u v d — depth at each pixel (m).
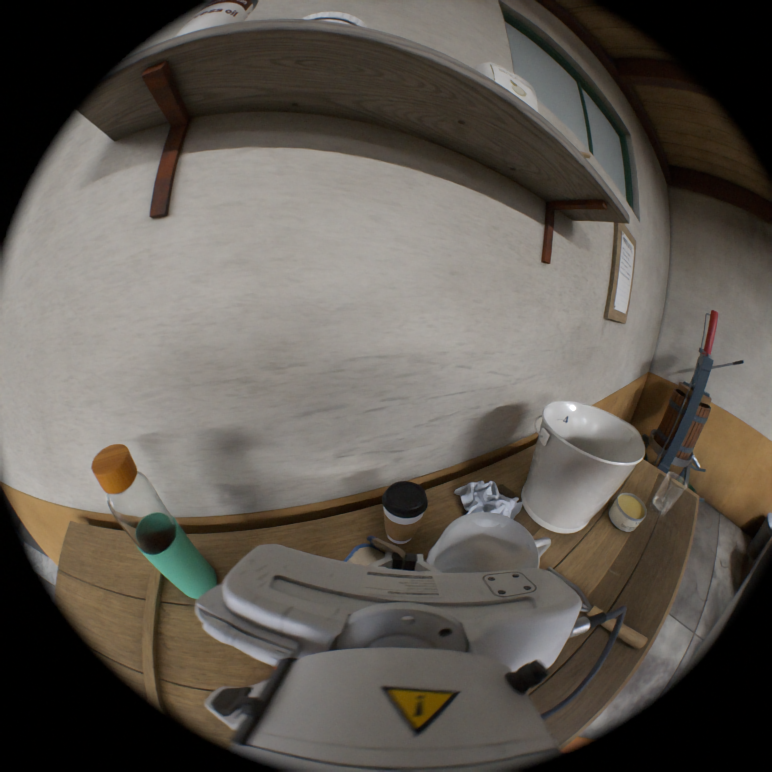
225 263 0.232
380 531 0.373
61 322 0.114
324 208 0.261
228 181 0.194
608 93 0.368
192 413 0.267
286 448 0.351
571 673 0.101
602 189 0.263
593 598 0.211
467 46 0.193
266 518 0.374
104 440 0.194
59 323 0.112
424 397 0.436
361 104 0.185
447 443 0.511
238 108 0.145
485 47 0.200
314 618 0.071
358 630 0.071
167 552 0.146
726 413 0.883
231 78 0.088
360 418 0.392
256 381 0.299
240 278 0.247
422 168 0.288
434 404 0.452
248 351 0.281
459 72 0.118
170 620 0.118
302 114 0.192
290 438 0.348
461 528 0.278
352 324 0.333
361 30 0.069
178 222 0.184
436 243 0.343
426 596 0.102
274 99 0.149
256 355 0.288
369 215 0.288
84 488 0.168
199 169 0.169
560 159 0.232
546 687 0.094
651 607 0.137
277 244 0.253
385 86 0.151
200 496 0.303
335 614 0.078
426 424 0.462
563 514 0.344
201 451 0.287
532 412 0.639
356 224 0.286
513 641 0.060
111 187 0.104
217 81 0.083
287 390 0.323
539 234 0.429
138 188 0.132
